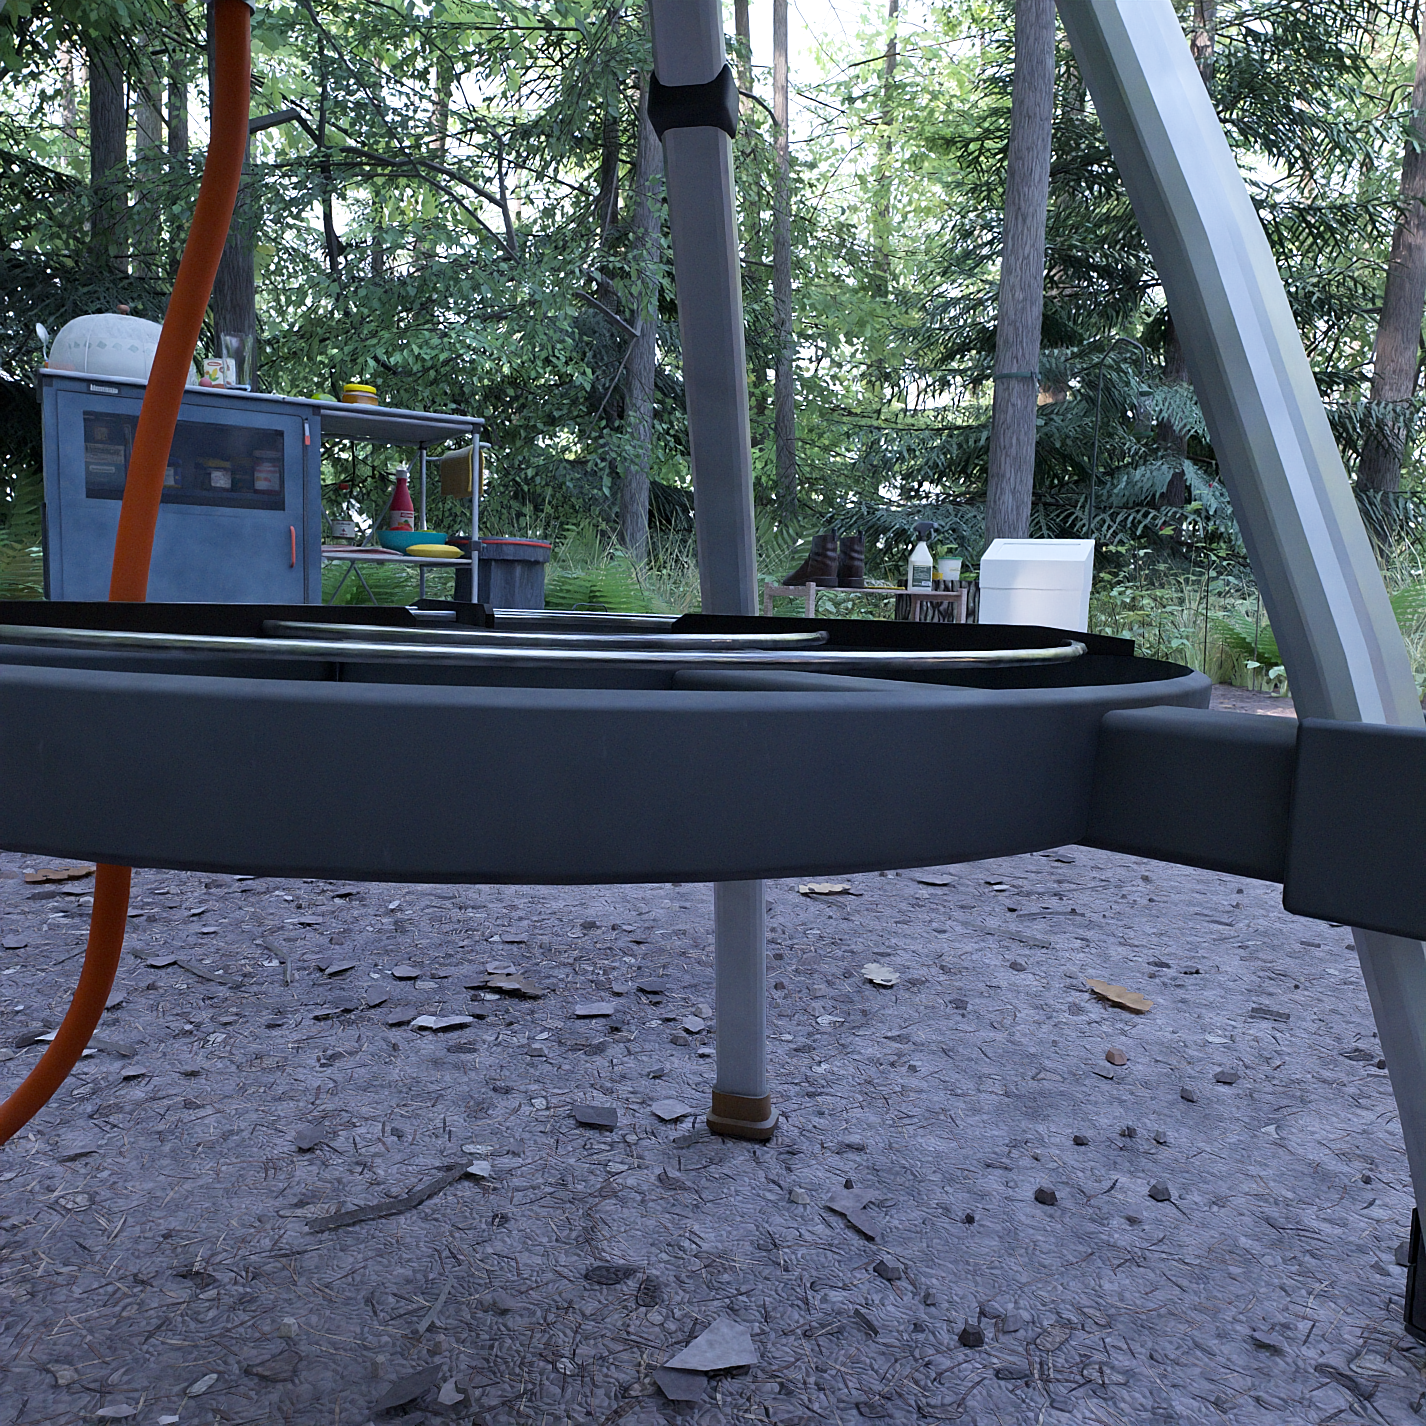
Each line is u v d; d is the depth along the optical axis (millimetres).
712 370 609
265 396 2852
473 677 353
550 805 210
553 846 212
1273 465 234
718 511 647
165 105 8686
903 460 8322
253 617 354
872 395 14993
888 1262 642
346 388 3410
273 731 207
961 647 441
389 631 339
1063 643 432
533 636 339
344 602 4823
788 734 219
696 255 581
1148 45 250
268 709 207
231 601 2869
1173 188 245
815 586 4109
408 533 3251
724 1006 770
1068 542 3702
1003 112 7147
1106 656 462
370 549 3073
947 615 4809
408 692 207
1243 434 237
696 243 578
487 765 208
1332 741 223
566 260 5611
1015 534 5175
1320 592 229
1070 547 3675
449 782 208
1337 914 225
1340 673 227
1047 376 7204
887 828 231
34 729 218
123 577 527
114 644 253
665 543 9184
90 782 215
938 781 235
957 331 8281
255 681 211
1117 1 252
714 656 260
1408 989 222
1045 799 253
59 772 217
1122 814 259
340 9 6716
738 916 748
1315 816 226
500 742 208
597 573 5041
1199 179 243
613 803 213
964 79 13667
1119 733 258
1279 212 8539
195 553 2814
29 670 221
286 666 386
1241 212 249
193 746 210
